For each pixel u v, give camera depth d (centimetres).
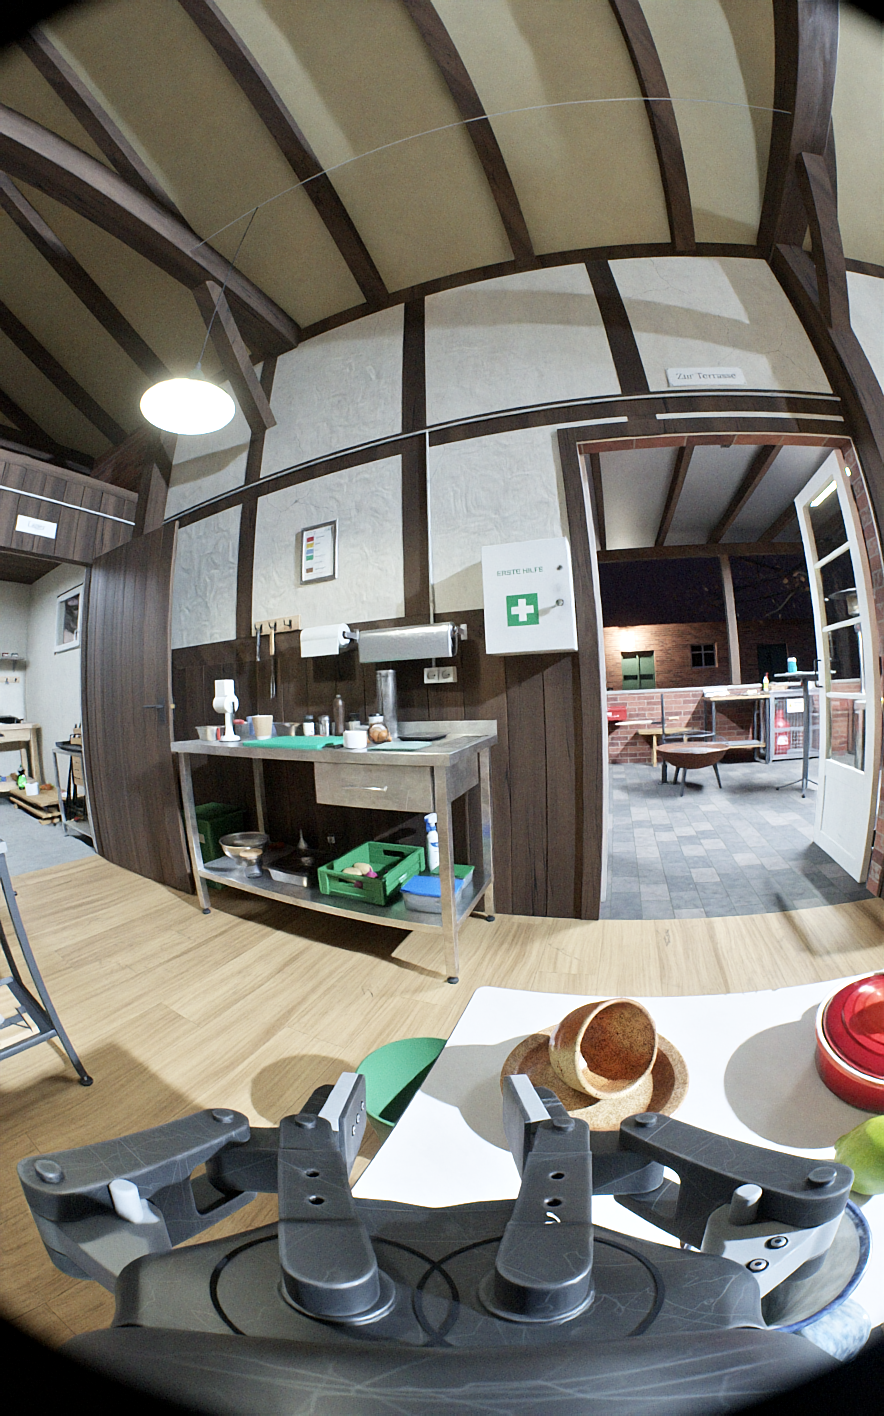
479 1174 17.8
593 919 179.5
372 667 217.2
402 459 213.4
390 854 213.7
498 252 189.6
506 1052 31.3
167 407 122.0
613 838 289.1
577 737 185.4
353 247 180.1
